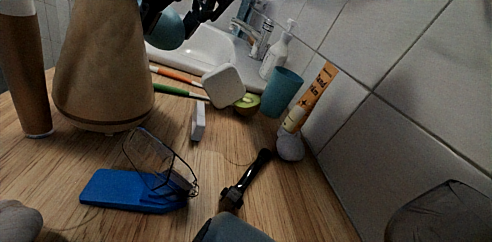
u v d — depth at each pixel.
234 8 1.377
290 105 0.502
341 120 0.332
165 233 0.168
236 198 0.191
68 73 0.174
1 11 0.125
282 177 0.284
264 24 0.627
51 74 0.266
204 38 0.837
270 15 0.852
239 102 0.363
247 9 1.009
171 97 0.335
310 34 0.497
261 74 0.546
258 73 0.573
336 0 0.429
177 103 0.328
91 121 0.193
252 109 0.350
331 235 0.235
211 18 0.276
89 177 0.180
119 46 0.176
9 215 0.111
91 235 0.147
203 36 0.833
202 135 0.288
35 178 0.162
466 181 0.177
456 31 0.212
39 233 0.137
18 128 0.190
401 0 0.283
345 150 0.309
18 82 0.153
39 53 0.155
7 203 0.115
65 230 0.144
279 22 0.726
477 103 0.183
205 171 0.237
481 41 0.191
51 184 0.163
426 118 0.218
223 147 0.285
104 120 0.196
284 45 0.505
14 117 0.197
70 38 0.167
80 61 0.171
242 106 0.350
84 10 0.158
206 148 0.270
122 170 0.189
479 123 0.178
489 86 0.178
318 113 0.392
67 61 0.173
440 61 0.219
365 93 0.300
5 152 0.169
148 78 0.221
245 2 1.078
